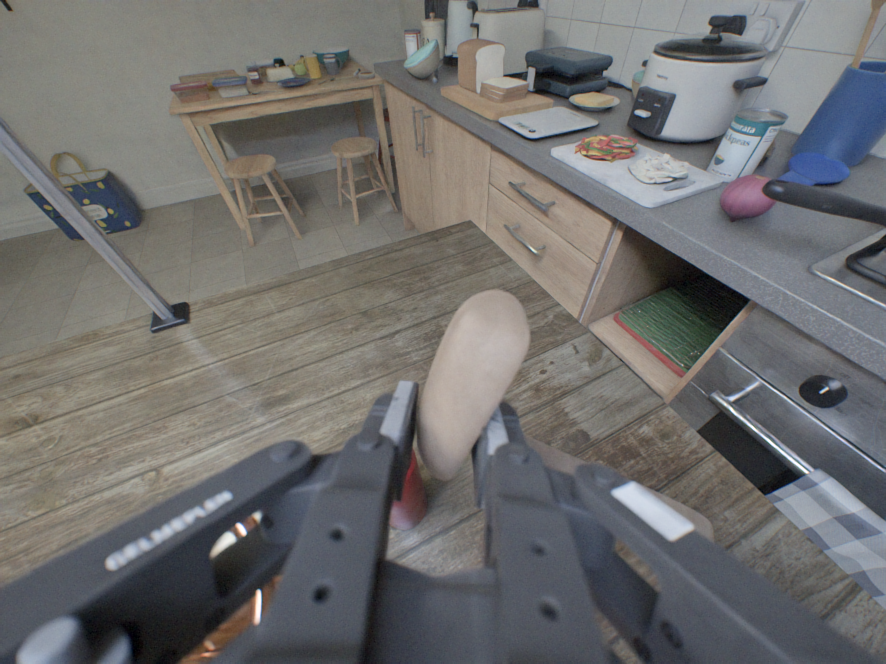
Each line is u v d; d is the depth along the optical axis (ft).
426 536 1.318
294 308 2.227
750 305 1.798
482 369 0.301
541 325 2.058
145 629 0.171
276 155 9.006
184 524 0.187
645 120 2.573
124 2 6.315
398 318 2.136
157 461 1.554
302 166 9.413
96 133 7.266
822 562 1.225
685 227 1.835
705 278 3.270
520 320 0.324
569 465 0.689
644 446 1.533
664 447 1.527
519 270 2.429
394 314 2.161
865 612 1.130
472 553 1.276
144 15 6.517
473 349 0.302
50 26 6.128
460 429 0.317
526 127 2.827
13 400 1.804
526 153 2.708
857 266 1.466
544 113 3.073
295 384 1.819
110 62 6.711
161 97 7.345
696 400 2.134
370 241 7.168
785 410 1.689
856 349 1.334
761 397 1.772
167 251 7.141
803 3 2.427
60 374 1.913
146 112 7.393
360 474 0.237
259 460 0.244
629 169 2.270
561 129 2.773
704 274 3.509
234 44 7.309
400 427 0.305
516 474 0.249
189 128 6.096
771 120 1.903
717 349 1.897
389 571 0.177
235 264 6.750
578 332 2.011
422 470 1.490
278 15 7.317
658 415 1.634
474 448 0.366
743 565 0.189
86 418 1.717
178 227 7.806
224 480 0.222
